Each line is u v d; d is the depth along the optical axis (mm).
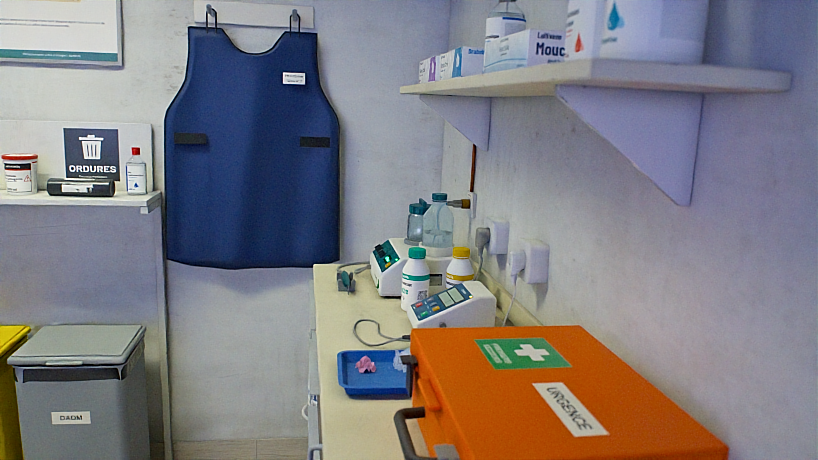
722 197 719
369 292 1585
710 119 741
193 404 2233
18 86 1931
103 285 2097
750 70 601
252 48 2024
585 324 1071
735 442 689
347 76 2090
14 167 1843
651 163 758
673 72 588
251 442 2288
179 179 2033
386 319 1390
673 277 815
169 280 2130
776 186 634
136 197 1917
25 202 1813
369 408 978
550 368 832
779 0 628
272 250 2129
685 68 589
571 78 616
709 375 738
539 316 1281
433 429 796
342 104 2106
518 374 809
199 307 2166
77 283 2082
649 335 870
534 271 1235
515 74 780
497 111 1573
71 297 2088
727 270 709
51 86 1947
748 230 675
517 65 913
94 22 1917
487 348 893
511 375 805
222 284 2163
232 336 2206
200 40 1952
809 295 589
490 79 885
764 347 648
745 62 680
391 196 2197
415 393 930
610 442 648
